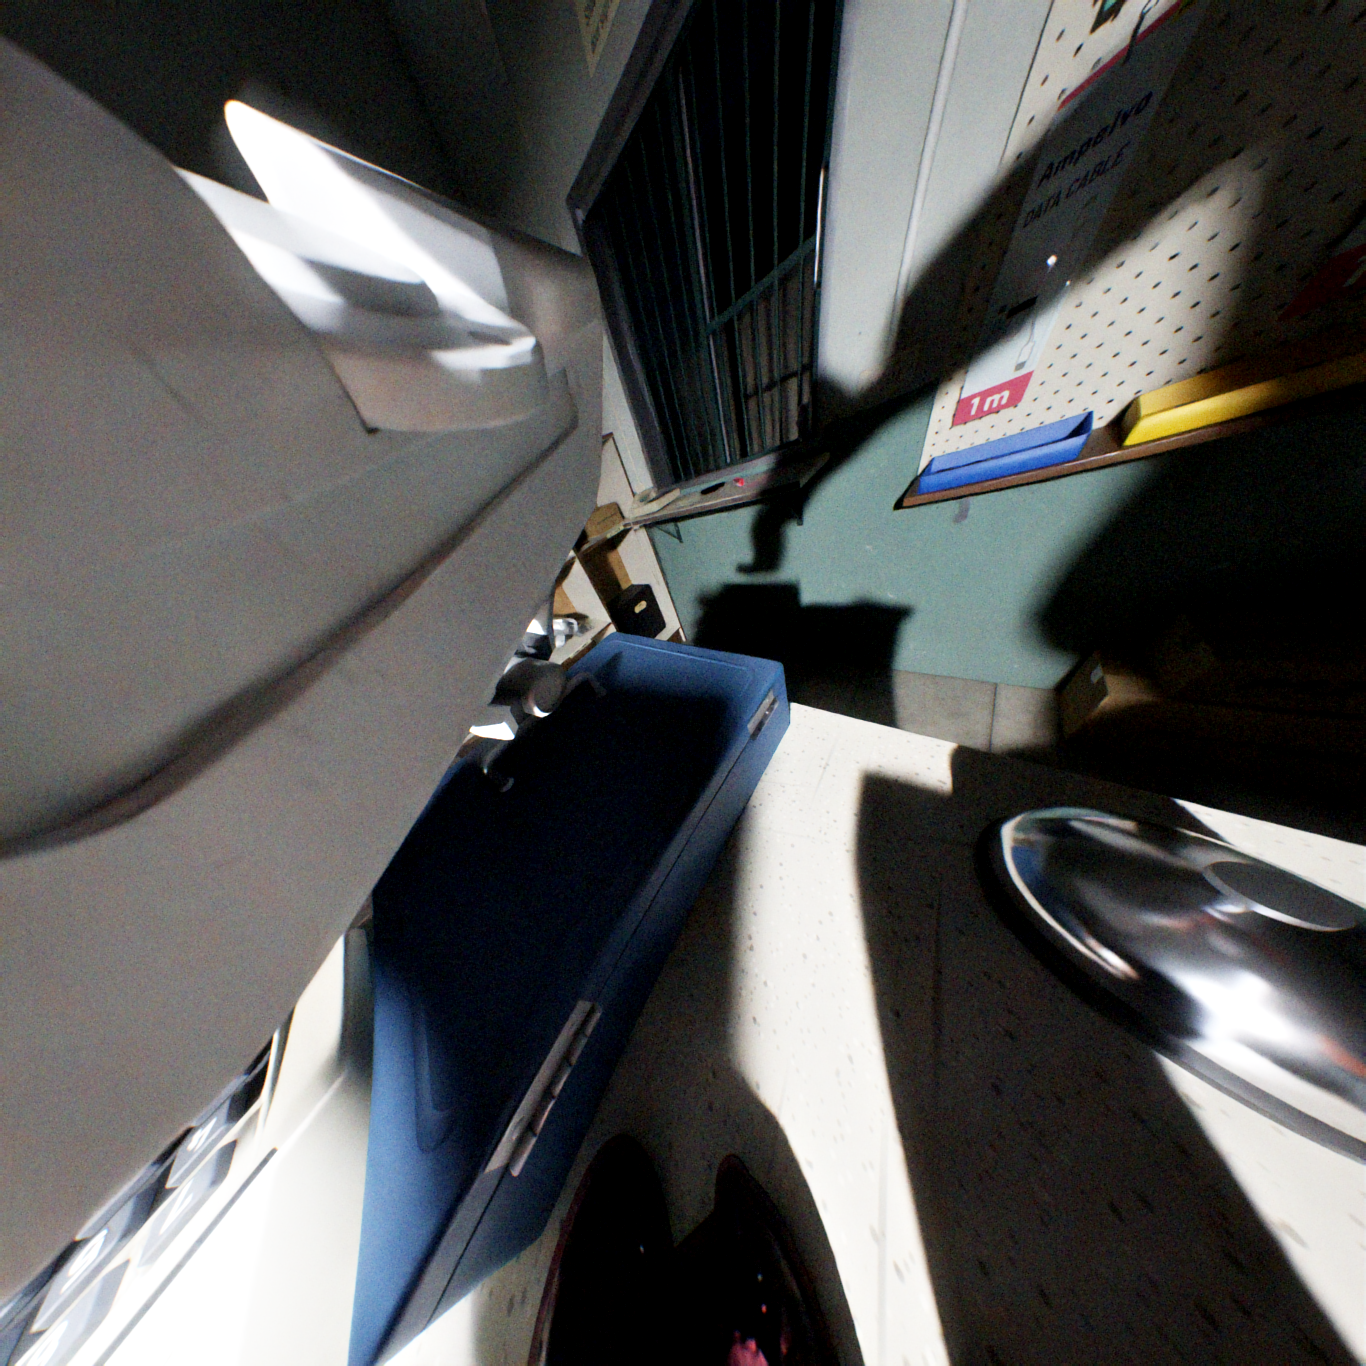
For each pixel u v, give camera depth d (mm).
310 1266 148
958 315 734
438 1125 121
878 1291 121
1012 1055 138
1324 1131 118
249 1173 182
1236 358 657
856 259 776
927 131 663
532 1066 122
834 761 243
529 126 1011
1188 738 839
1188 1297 114
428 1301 109
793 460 1074
